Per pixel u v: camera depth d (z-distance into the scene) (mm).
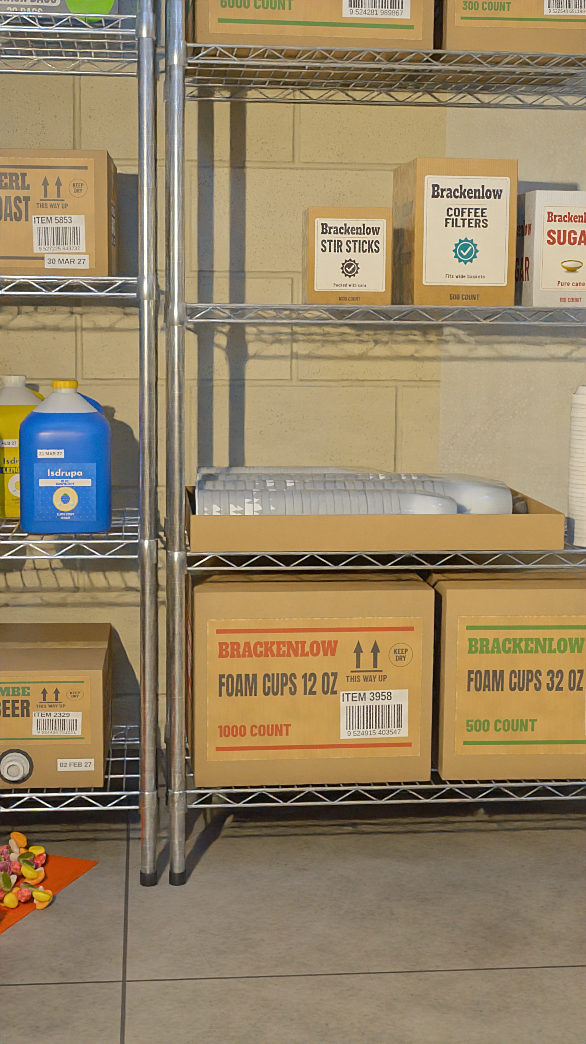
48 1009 2090
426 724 2584
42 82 2803
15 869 2527
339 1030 2038
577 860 2681
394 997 2137
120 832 2802
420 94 2873
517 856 2698
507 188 2528
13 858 2607
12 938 2325
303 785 3027
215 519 2478
